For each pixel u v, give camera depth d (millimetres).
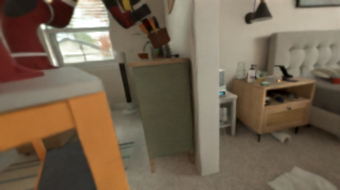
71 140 1416
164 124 849
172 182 853
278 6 1440
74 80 156
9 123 114
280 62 1484
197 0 593
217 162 876
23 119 119
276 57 1454
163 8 1950
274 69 1492
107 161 173
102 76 2090
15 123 116
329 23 1629
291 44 1458
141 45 2085
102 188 174
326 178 798
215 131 806
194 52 660
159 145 883
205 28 633
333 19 1625
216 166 884
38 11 650
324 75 1234
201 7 604
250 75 1115
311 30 1464
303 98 1131
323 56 1583
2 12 586
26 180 954
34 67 678
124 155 1122
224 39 1416
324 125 1073
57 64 1982
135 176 919
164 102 810
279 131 1138
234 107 1187
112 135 172
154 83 767
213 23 634
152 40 733
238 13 1373
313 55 1553
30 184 919
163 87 784
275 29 1504
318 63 1617
